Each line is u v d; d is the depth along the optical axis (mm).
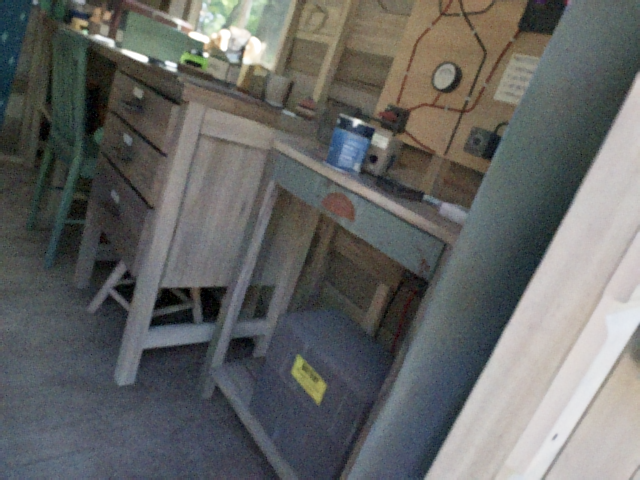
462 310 422
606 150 239
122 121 1312
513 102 973
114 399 1171
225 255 1297
